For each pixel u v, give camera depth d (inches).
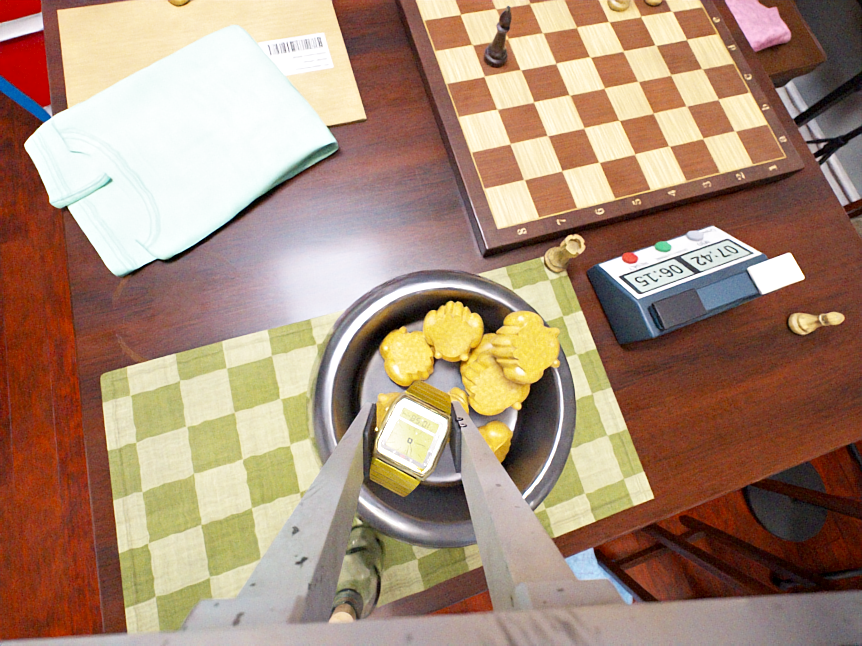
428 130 15.26
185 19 15.29
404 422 5.58
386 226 14.12
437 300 11.43
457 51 15.35
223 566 11.09
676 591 39.14
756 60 17.78
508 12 13.46
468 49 15.42
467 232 14.36
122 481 11.37
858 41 44.00
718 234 14.01
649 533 33.63
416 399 5.67
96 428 11.67
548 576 2.57
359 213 14.14
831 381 14.26
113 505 11.24
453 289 10.51
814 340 14.60
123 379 12.02
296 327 12.91
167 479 11.49
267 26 15.57
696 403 13.59
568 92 15.37
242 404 12.16
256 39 15.37
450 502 10.45
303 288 13.28
